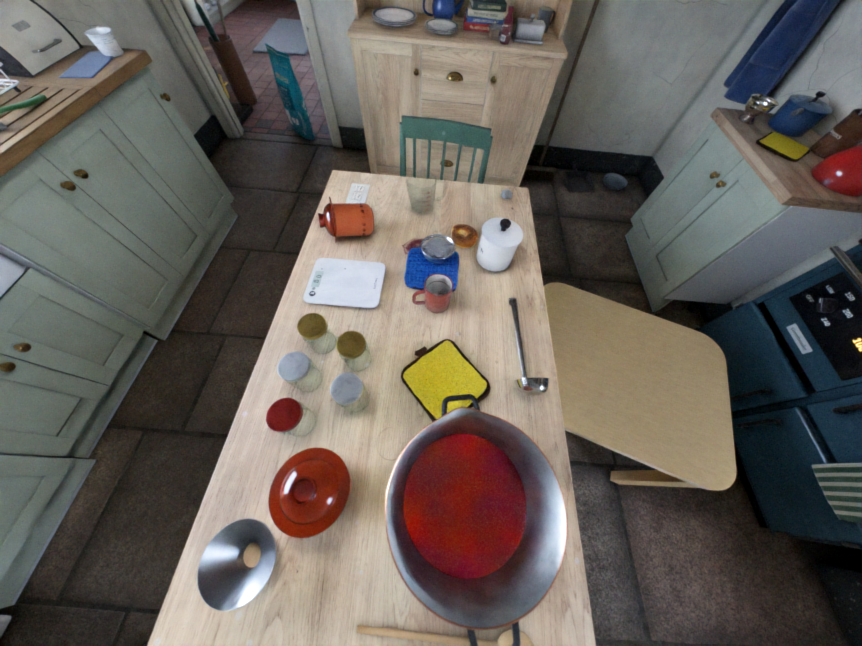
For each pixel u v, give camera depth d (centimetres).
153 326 140.0
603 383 100.3
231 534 51.1
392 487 49.1
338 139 241.2
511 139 194.8
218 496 57.7
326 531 55.9
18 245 91.6
